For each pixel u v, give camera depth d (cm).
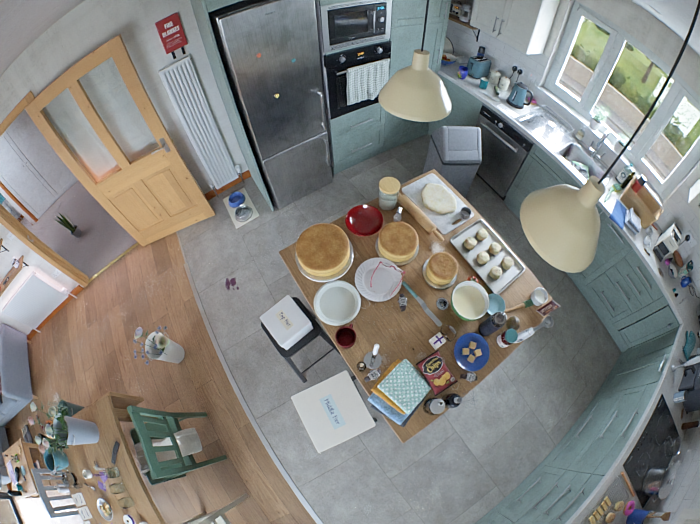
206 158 236.8
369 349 127.3
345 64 184.8
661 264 143.4
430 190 163.1
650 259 145.5
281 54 149.1
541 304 132.4
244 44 130.0
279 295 236.2
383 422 191.9
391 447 183.4
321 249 131.5
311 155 238.5
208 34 121.2
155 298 234.6
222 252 255.1
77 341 210.7
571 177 184.6
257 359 212.7
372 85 208.0
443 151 212.5
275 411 195.3
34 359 193.9
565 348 209.3
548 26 151.8
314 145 231.2
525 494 139.2
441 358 121.2
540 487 134.0
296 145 220.5
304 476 173.6
